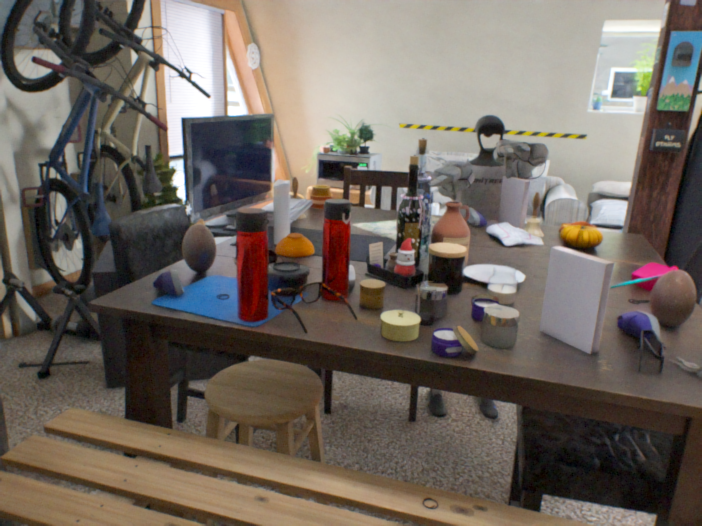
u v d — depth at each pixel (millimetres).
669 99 2026
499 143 2112
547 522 1088
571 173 5201
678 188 2173
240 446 1278
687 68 1985
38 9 3338
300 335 1167
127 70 3768
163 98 4056
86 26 2869
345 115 5470
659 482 1209
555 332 1203
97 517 1057
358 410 2591
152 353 1353
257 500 1114
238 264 1185
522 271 1657
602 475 1231
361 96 5256
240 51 5094
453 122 5170
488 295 1300
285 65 5253
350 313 1293
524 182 2108
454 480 2148
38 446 1254
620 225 4294
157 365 1378
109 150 3554
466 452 2319
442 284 1305
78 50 2872
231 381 1582
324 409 2549
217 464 1215
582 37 4288
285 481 1170
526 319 1299
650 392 996
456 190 2040
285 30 4985
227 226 4250
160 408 1413
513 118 4960
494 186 2325
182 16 4225
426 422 2518
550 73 4566
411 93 5076
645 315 1199
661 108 2041
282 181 1811
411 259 1475
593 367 1079
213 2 4485
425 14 4511
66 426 1329
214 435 1508
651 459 1276
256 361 1698
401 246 1481
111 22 3191
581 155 5033
